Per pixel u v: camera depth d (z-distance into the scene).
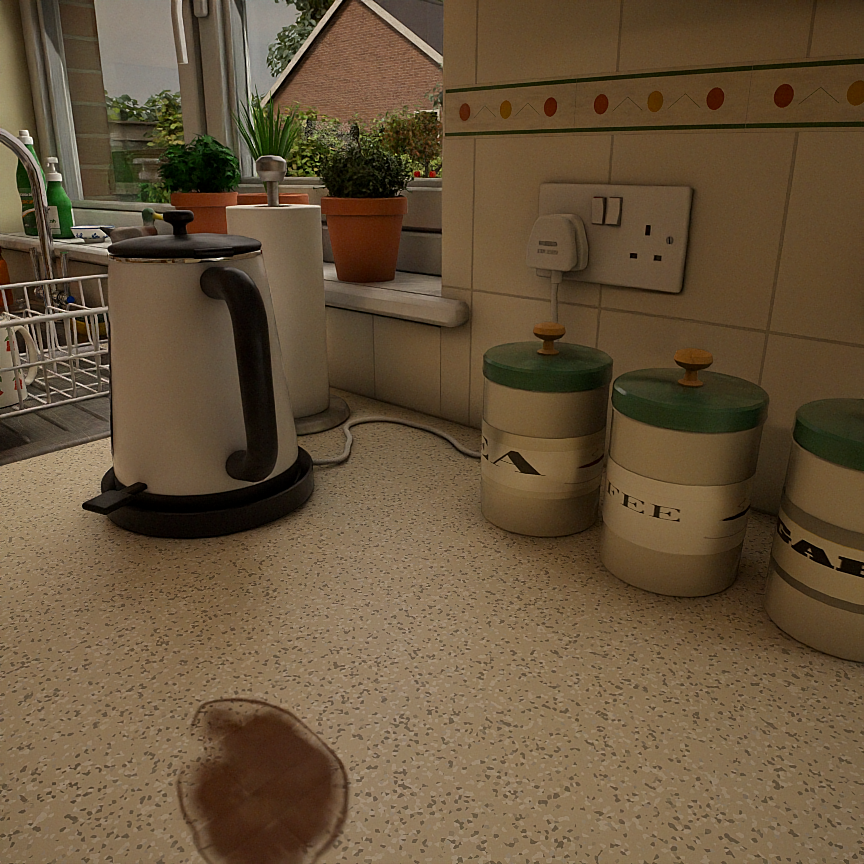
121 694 0.389
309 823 0.311
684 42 0.551
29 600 0.473
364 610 0.468
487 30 0.663
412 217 0.967
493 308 0.741
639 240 0.608
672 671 0.411
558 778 0.337
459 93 0.702
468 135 0.707
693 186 0.575
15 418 0.839
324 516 0.596
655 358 0.636
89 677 0.401
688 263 0.594
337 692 0.393
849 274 0.516
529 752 0.352
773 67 0.514
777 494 0.593
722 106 0.544
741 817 0.315
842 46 0.482
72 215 1.494
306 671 0.410
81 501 0.618
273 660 0.419
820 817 0.314
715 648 0.431
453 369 0.800
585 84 0.613
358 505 0.616
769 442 0.586
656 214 0.593
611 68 0.595
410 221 0.972
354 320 0.889
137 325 0.527
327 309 0.918
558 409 0.527
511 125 0.672
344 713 0.378
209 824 0.310
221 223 1.108
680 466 0.453
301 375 0.781
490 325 0.750
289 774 0.337
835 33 0.483
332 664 0.416
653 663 0.418
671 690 0.396
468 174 0.720
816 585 0.418
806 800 0.323
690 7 0.541
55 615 0.458
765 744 0.356
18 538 0.554
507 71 0.661
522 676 0.407
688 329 0.609
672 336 0.620
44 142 1.652
